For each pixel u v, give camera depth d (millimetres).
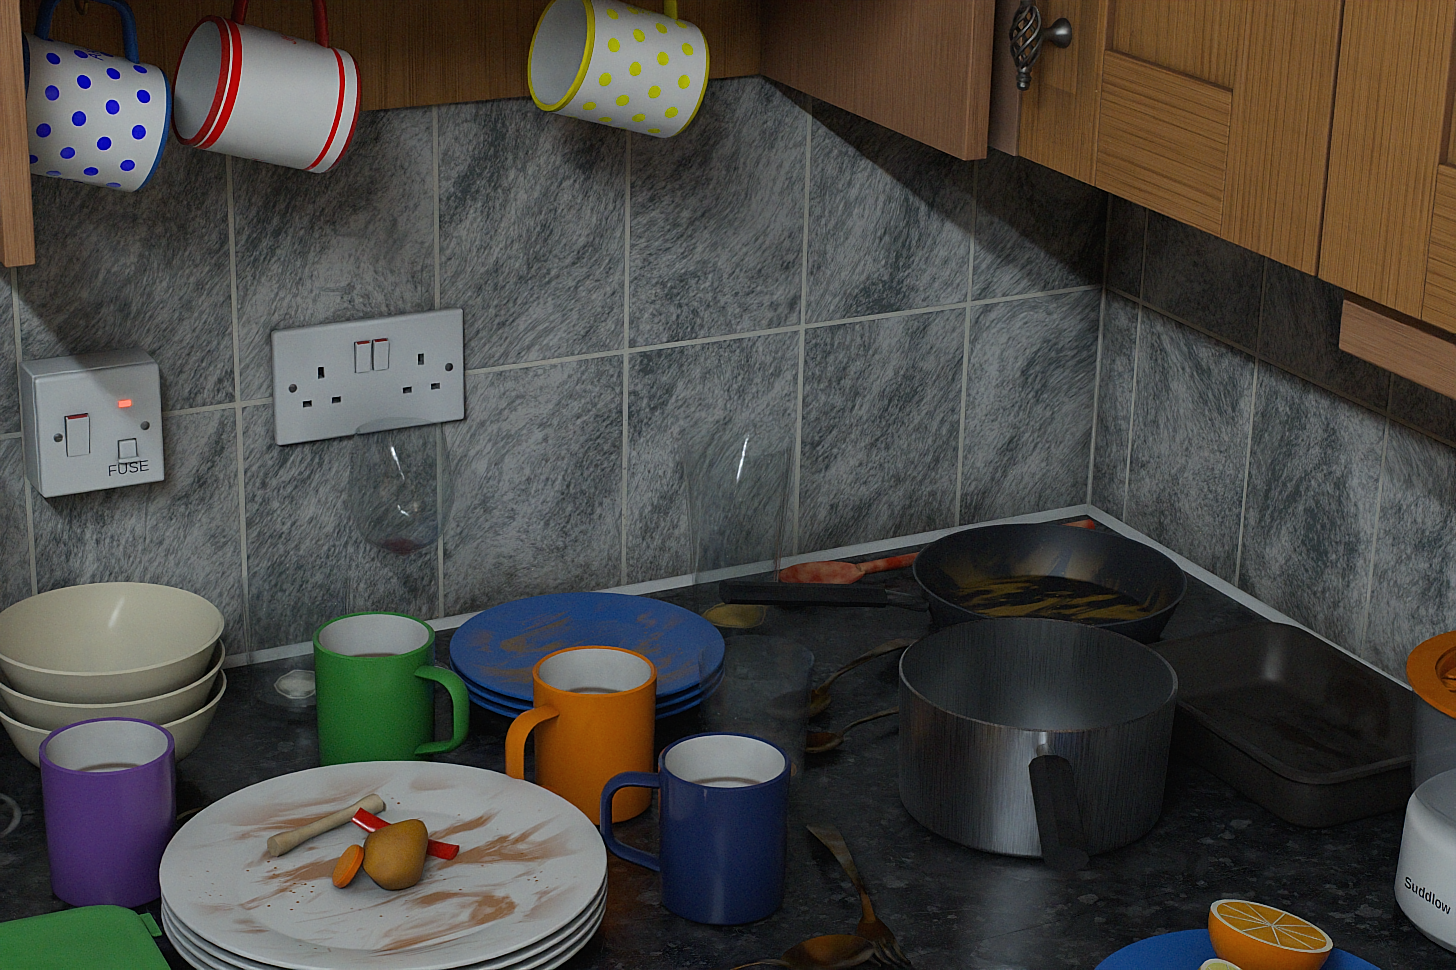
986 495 2406
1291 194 1683
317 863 1772
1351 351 1688
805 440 2302
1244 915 1708
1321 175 1657
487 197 2102
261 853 1782
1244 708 2089
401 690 1920
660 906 1797
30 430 1973
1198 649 2099
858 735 2035
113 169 1742
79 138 1718
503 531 2198
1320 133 1652
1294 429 2196
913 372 2331
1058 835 1678
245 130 1769
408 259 2088
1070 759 1834
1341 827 1919
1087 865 1860
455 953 1657
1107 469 2428
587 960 1732
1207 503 2309
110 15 1915
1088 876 1846
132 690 1864
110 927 1641
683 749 1802
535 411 2178
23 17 1889
